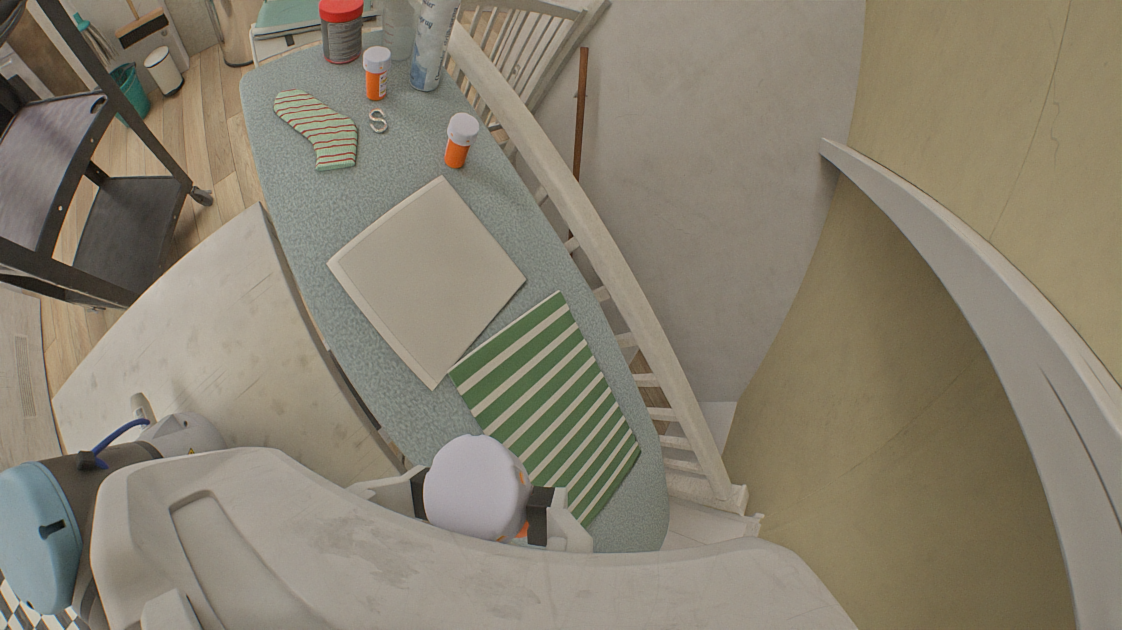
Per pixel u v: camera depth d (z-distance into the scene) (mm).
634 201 1378
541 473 331
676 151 1068
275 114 209
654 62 885
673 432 1752
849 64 371
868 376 292
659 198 1265
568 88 1231
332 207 256
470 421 305
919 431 128
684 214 1215
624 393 451
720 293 1285
